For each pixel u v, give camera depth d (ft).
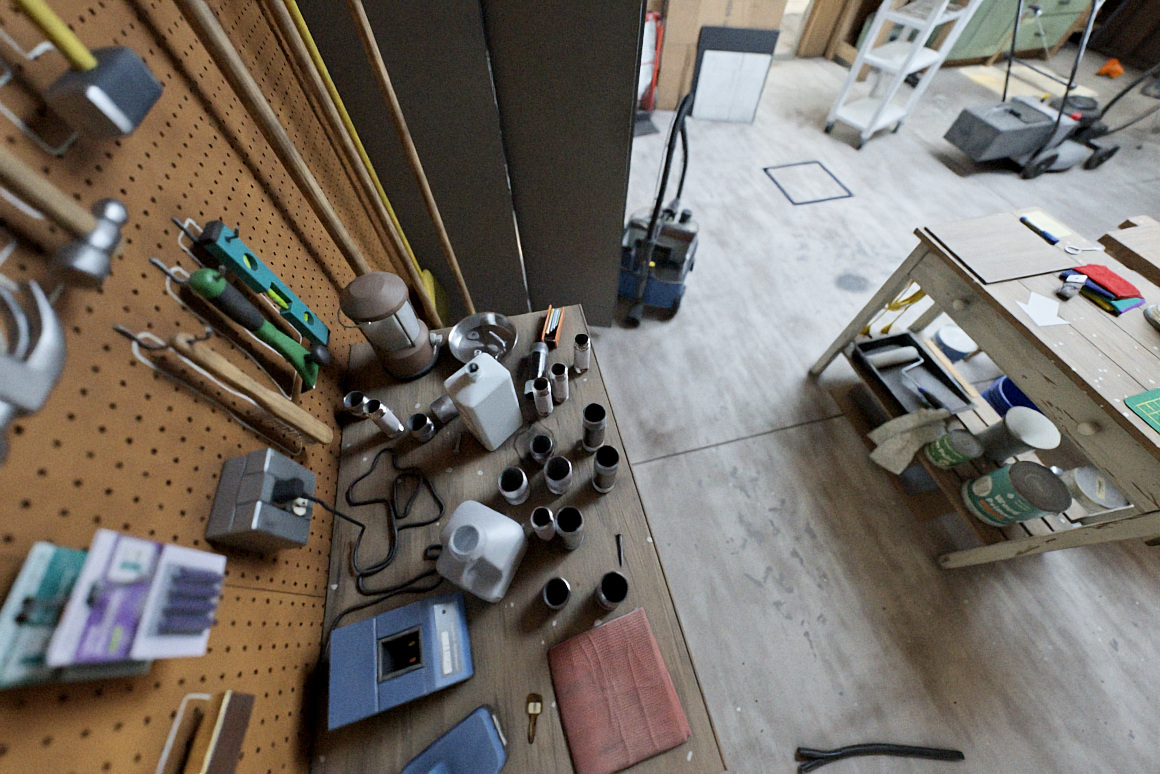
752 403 6.052
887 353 5.423
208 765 1.152
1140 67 12.807
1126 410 3.022
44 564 0.921
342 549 2.155
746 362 6.469
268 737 1.521
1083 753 3.916
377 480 2.364
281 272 2.231
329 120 2.563
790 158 9.851
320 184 2.965
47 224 1.128
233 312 1.636
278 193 2.365
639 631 1.942
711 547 4.933
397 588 2.042
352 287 2.234
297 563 1.886
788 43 13.947
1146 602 4.630
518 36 3.459
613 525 2.230
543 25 3.371
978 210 8.727
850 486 5.360
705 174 9.446
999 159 9.872
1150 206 8.838
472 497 2.312
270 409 1.708
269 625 1.636
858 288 7.401
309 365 2.040
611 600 2.030
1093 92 11.951
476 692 1.826
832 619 4.522
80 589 0.861
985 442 4.730
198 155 1.772
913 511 5.172
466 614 1.940
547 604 1.883
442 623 1.778
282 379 2.046
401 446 2.482
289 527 1.613
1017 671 4.270
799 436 5.758
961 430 4.560
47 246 1.117
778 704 4.110
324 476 2.247
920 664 4.299
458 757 1.581
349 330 2.955
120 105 1.180
